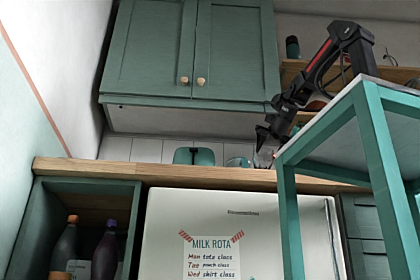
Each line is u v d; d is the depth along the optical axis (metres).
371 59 1.015
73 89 1.377
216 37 1.806
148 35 1.784
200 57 1.720
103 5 1.727
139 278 0.935
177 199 1.050
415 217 0.996
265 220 1.034
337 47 1.141
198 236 0.998
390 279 0.991
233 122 1.752
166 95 1.593
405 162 0.948
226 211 1.040
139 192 1.075
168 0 1.915
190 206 1.041
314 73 1.189
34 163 1.058
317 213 1.054
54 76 1.188
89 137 1.623
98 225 1.472
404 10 2.364
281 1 2.334
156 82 1.627
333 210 1.062
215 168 1.086
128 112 1.708
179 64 1.689
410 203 1.021
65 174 1.077
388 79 1.972
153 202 1.041
